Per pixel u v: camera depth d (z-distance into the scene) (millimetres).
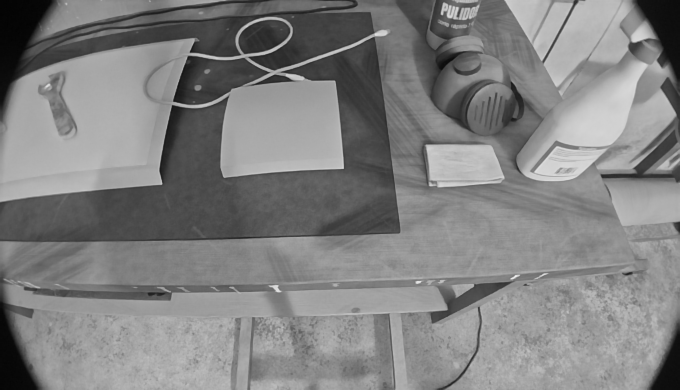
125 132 443
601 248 384
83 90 486
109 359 1100
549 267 374
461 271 374
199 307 987
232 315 975
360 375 1090
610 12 682
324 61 547
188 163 445
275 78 527
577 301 1193
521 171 434
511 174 439
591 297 1199
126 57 533
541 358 1098
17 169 418
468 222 404
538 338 1133
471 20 510
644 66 260
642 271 1146
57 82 485
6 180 411
